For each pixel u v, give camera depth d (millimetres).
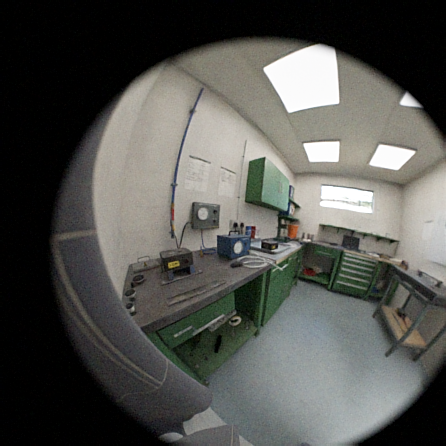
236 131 780
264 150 1246
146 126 217
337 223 2118
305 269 2416
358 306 1369
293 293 1846
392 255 1451
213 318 434
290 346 867
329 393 353
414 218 835
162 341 221
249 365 655
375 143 624
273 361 707
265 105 591
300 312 1381
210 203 827
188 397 71
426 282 362
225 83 303
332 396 323
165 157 425
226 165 870
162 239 594
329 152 1193
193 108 345
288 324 1172
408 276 573
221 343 707
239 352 774
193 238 817
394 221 1325
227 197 1010
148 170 373
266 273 807
